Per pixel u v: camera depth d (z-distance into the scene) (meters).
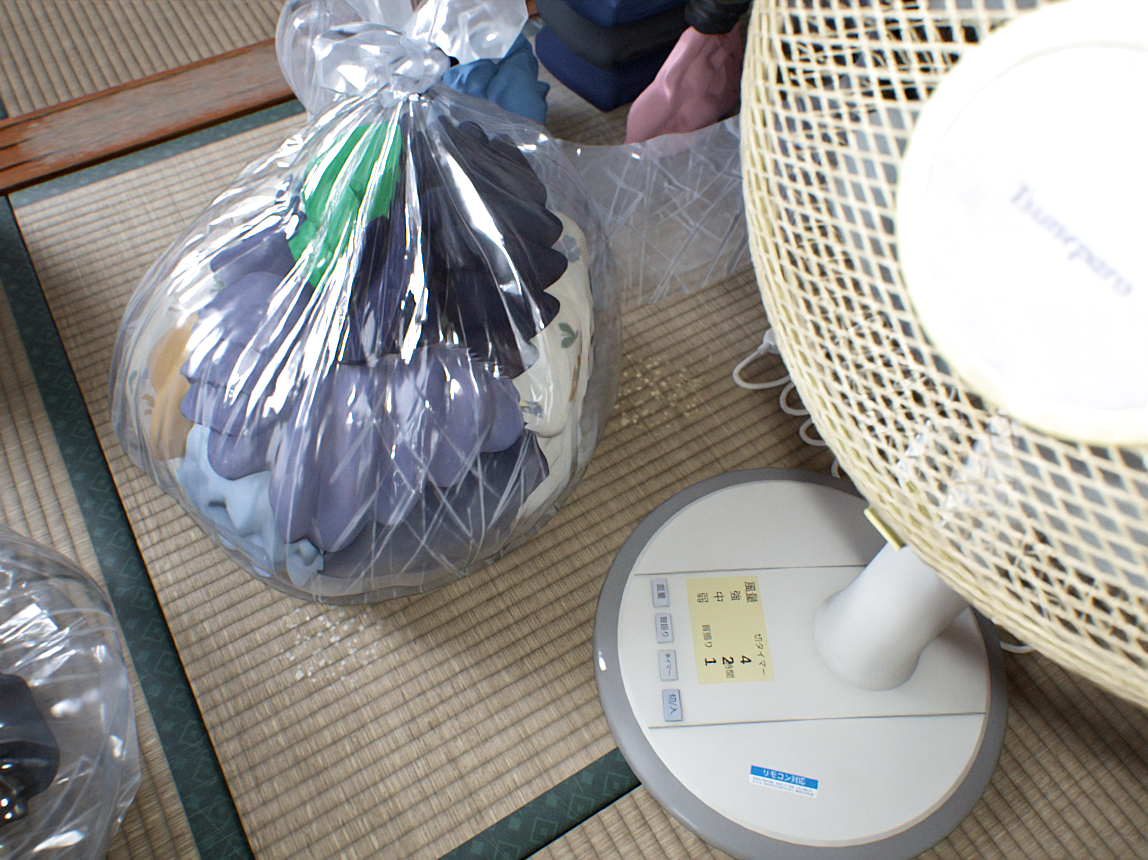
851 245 0.289
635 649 0.711
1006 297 0.240
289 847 0.656
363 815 0.669
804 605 0.729
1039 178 0.221
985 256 0.241
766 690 0.692
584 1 0.969
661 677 0.697
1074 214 0.216
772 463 0.842
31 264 0.944
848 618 0.662
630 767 0.683
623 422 0.860
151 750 0.689
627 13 0.966
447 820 0.669
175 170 1.020
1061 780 0.699
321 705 0.711
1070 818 0.684
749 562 0.750
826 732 0.678
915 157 0.250
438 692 0.719
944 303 0.258
